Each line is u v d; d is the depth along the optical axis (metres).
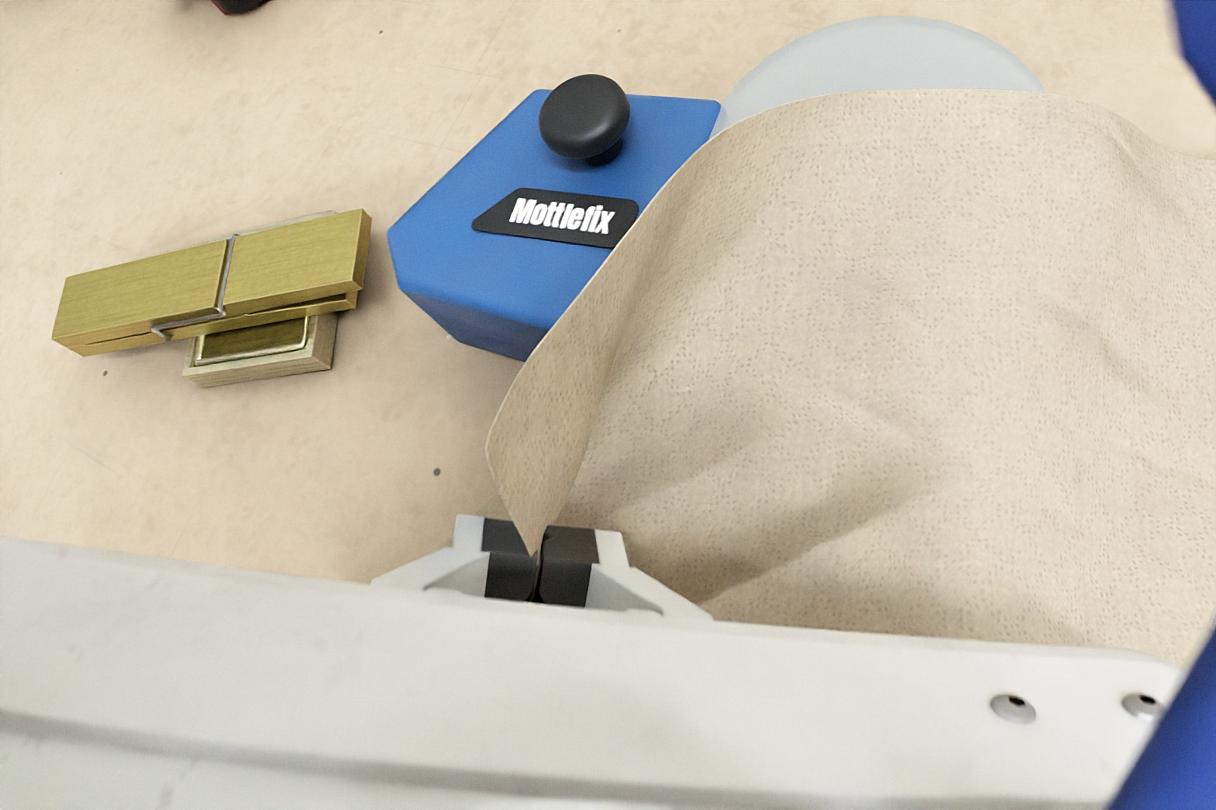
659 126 0.280
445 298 0.285
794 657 0.125
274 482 0.338
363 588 0.126
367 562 0.314
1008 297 0.230
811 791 0.099
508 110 0.364
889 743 0.109
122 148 0.441
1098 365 0.236
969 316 0.231
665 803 0.097
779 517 0.235
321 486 0.330
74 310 0.362
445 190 0.298
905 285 0.237
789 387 0.243
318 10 0.427
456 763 0.095
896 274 0.238
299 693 0.101
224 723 0.094
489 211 0.288
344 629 0.114
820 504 0.232
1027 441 0.226
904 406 0.229
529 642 0.119
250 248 0.339
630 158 0.279
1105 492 0.232
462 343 0.332
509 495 0.157
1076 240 0.231
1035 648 0.137
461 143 0.366
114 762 0.088
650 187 0.273
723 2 0.349
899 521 0.222
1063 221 0.230
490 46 0.380
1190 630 0.217
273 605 0.116
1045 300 0.230
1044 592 0.217
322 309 0.337
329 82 0.405
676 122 0.278
